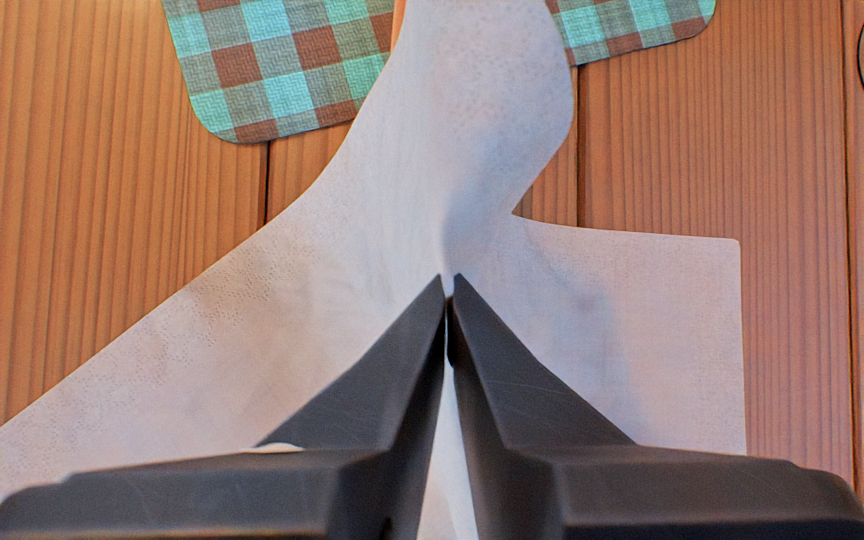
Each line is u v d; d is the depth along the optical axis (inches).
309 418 3.03
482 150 4.19
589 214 9.95
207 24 9.19
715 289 10.12
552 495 2.11
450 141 4.13
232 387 8.89
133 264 8.86
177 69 9.16
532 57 4.05
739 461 2.12
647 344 9.87
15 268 8.63
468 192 4.27
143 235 8.91
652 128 10.23
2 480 8.36
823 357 10.38
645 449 2.65
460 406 4.40
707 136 10.37
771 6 10.73
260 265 9.07
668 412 9.85
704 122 10.38
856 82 10.88
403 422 3.12
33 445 8.45
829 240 10.56
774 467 2.11
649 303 9.93
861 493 10.33
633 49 10.20
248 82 9.22
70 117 8.88
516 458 2.67
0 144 8.72
